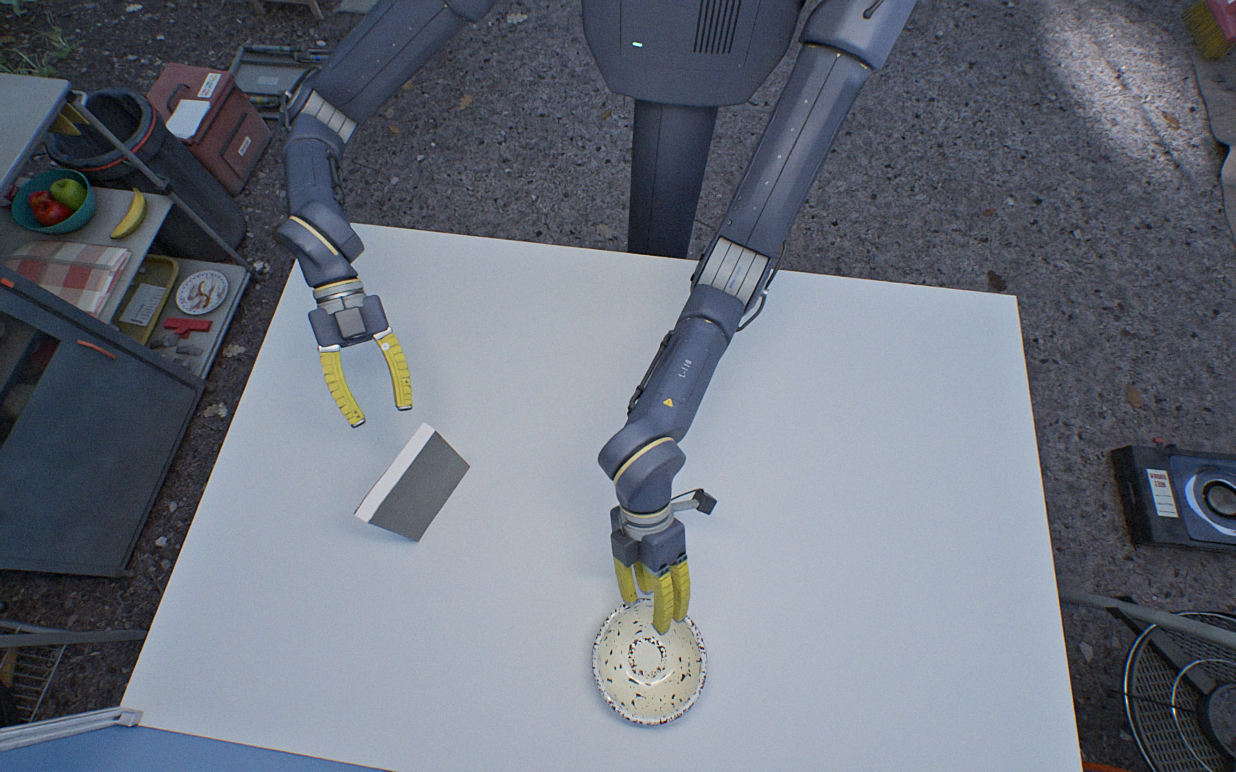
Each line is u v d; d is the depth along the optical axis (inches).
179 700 33.33
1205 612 50.12
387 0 32.33
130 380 62.09
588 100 92.29
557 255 44.05
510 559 35.84
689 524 36.40
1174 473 64.90
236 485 37.95
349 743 32.35
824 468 37.54
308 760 31.52
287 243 29.18
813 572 35.18
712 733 32.15
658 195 45.74
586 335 41.48
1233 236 80.33
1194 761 47.28
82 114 53.83
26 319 50.98
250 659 34.05
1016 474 37.13
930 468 37.39
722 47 31.95
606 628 32.34
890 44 29.15
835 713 32.39
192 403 71.22
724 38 31.45
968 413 38.71
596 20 32.46
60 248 62.04
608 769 31.63
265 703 33.18
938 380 39.63
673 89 34.89
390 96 36.61
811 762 31.55
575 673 33.41
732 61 32.76
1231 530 62.32
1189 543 62.20
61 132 58.61
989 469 37.29
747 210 32.09
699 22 30.72
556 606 34.78
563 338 41.43
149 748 29.57
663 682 33.05
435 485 34.23
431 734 32.42
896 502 36.63
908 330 41.08
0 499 50.95
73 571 58.95
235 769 28.53
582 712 32.67
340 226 28.85
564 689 33.12
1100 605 52.71
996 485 36.90
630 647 33.81
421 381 40.42
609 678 32.42
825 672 33.16
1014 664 33.10
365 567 35.85
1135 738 46.78
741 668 33.32
